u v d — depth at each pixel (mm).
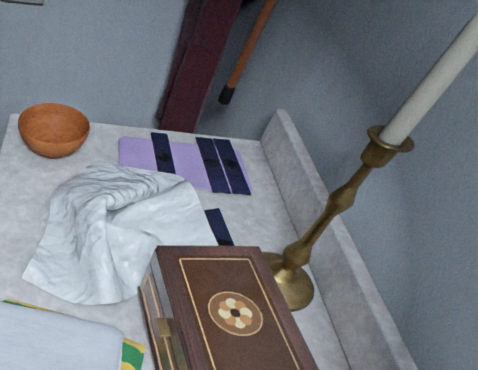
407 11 525
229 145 773
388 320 464
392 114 531
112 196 546
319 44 706
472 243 412
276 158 724
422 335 456
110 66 1357
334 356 511
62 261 573
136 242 552
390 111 535
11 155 716
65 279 553
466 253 417
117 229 555
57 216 617
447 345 426
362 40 601
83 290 531
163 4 1208
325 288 559
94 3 1222
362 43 601
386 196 526
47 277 550
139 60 1335
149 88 1402
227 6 926
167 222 603
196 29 996
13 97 1469
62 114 738
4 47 1340
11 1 1237
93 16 1248
